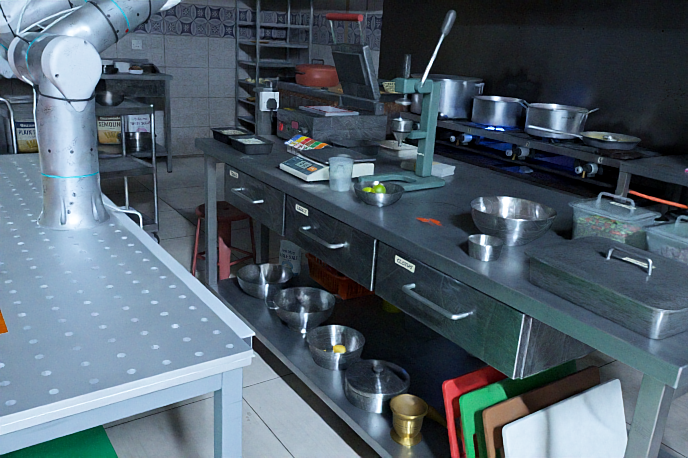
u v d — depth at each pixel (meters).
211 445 2.060
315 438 2.127
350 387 1.939
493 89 4.350
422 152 2.028
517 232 1.432
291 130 2.585
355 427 1.872
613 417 1.620
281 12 6.543
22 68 1.356
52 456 1.634
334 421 2.226
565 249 1.274
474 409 1.528
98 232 1.403
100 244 1.330
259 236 3.062
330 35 5.959
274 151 2.434
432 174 2.192
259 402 2.309
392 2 5.133
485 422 1.460
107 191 4.934
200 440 2.081
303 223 1.918
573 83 3.816
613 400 1.624
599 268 1.178
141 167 3.655
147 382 0.853
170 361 0.895
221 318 1.039
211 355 0.917
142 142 5.497
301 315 2.300
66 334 0.957
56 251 1.276
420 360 2.245
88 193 1.420
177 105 6.207
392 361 2.226
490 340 1.310
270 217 2.104
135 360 0.891
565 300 1.197
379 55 5.361
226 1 6.178
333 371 2.136
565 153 3.296
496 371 1.669
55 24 1.404
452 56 4.644
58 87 1.312
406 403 1.833
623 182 2.946
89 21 1.413
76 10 1.428
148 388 0.858
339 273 2.929
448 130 4.276
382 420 1.885
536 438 1.454
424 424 1.879
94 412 0.832
